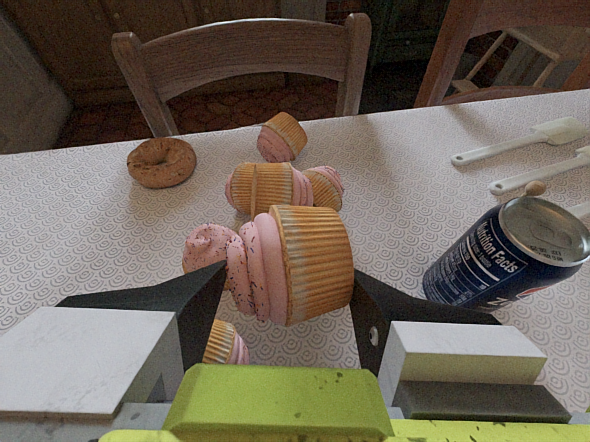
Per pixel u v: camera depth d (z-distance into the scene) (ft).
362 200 1.079
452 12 1.288
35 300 0.838
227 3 4.880
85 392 0.166
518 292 0.568
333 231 0.380
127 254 0.933
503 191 1.082
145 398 0.194
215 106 5.932
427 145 1.280
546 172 1.137
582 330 0.789
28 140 4.596
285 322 0.383
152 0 4.649
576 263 0.479
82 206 1.058
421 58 6.257
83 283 0.871
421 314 0.270
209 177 1.153
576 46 3.444
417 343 0.222
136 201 1.074
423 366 0.219
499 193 1.085
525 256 0.505
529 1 1.363
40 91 5.085
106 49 5.111
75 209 1.049
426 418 0.203
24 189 1.110
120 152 1.245
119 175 1.159
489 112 1.436
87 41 4.946
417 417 0.203
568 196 1.095
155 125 1.320
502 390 0.221
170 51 1.189
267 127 1.068
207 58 1.278
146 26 4.931
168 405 0.167
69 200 1.076
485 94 1.739
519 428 0.196
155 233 0.985
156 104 1.247
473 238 0.601
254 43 1.294
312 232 0.369
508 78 5.430
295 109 5.887
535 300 0.841
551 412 0.206
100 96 5.815
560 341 0.771
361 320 0.339
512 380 0.226
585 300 0.842
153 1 4.662
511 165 1.201
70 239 0.969
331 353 0.751
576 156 1.238
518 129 1.355
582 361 0.741
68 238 0.971
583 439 0.192
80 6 4.538
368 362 0.303
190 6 4.810
